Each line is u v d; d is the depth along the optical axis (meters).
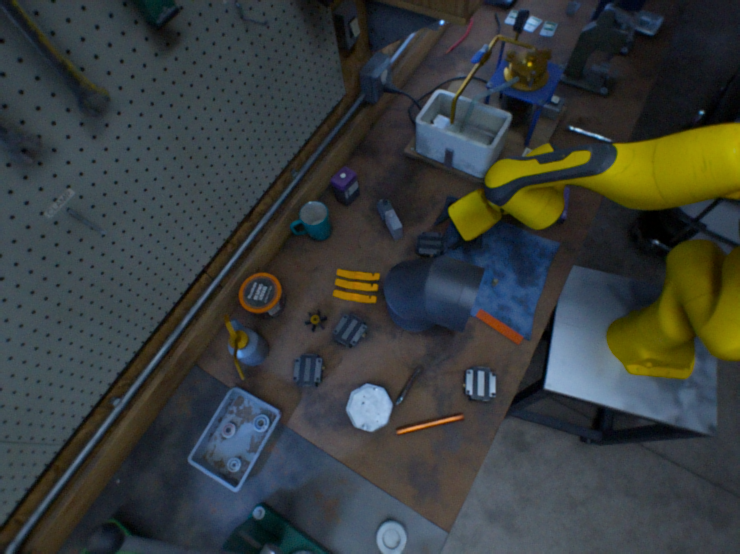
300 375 1.015
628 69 1.376
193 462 0.947
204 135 0.752
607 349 1.111
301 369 1.021
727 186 0.548
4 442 0.668
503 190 0.780
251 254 1.099
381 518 0.898
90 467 0.908
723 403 1.747
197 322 1.031
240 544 0.729
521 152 1.248
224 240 0.942
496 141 1.111
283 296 1.097
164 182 0.722
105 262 0.689
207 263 0.973
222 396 1.040
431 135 1.175
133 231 0.711
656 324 0.921
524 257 1.123
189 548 0.506
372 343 1.063
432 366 1.025
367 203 1.241
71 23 0.491
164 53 0.613
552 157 0.715
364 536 0.886
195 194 0.800
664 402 1.043
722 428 1.707
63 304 0.654
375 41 1.132
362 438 0.970
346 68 1.109
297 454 0.968
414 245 1.169
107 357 0.787
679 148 0.573
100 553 0.417
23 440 0.700
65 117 0.533
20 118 0.490
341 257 1.173
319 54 0.935
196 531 0.918
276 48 0.809
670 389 1.055
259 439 0.986
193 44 0.648
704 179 0.556
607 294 1.174
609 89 1.329
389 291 0.967
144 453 0.998
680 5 1.487
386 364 1.037
